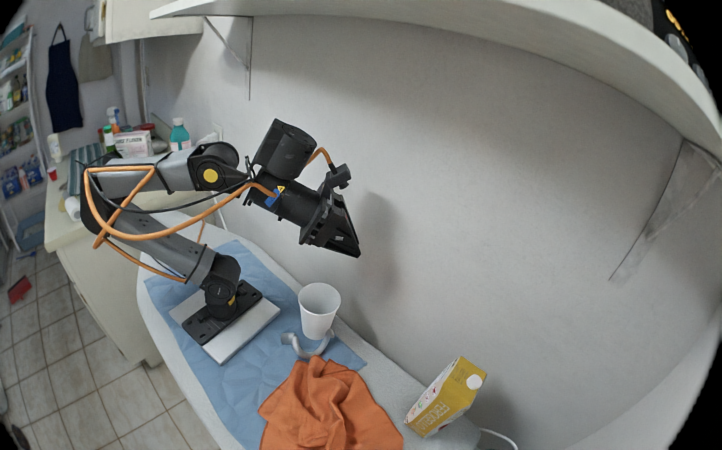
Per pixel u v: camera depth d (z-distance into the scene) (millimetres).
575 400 347
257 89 629
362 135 478
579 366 333
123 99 1984
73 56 1453
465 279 439
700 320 160
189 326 547
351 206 559
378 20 370
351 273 636
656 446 116
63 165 982
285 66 538
